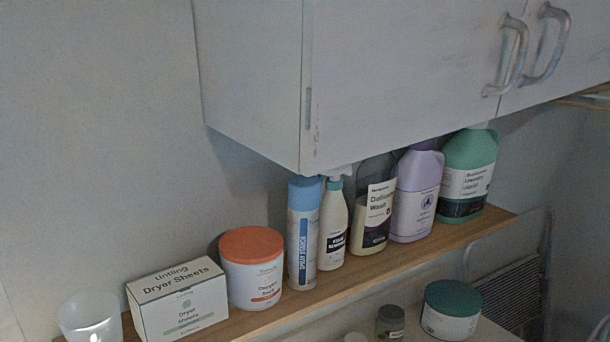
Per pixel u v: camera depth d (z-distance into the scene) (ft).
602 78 2.857
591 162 5.050
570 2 2.395
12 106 2.299
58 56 2.298
